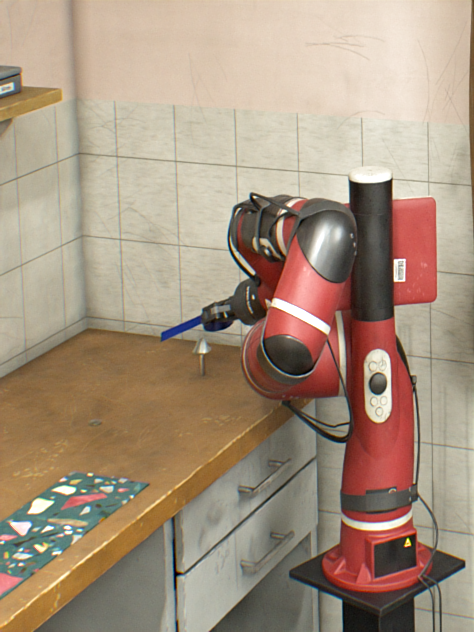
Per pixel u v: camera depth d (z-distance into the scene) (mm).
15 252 3616
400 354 3239
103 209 3824
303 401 3521
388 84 3530
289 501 3549
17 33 3587
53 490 3027
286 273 2826
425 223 3190
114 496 2999
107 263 3842
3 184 3566
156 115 3738
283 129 3632
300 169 3633
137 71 3738
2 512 2950
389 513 3174
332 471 3717
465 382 3571
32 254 3675
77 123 3813
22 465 3142
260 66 3629
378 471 3162
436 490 3633
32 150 3657
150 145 3755
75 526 2886
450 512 3629
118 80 3759
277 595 3757
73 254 3822
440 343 3578
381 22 3515
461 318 3552
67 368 3631
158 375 3583
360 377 3158
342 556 3214
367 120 3560
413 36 3494
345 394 2938
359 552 3183
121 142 3780
